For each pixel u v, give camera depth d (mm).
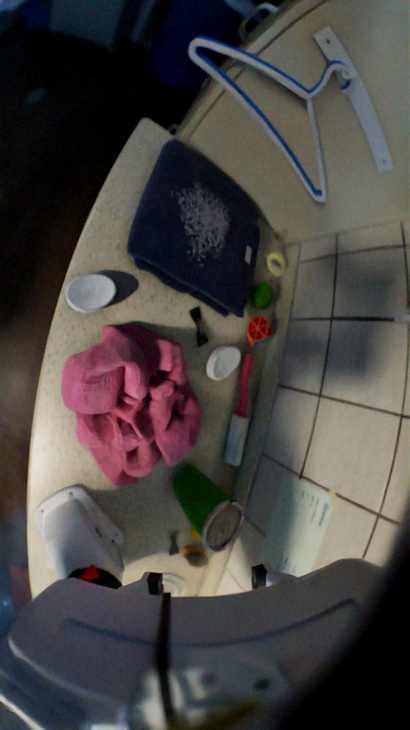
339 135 241
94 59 732
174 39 714
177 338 445
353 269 416
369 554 242
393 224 317
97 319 353
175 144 347
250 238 480
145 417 379
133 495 414
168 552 472
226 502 334
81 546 277
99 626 57
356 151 246
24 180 730
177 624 68
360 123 192
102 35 590
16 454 863
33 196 789
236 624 66
